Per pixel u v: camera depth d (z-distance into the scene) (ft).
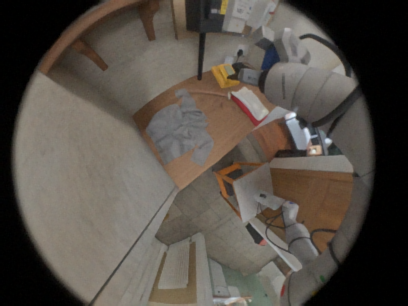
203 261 1.982
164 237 3.820
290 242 0.276
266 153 4.036
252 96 1.025
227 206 3.920
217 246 3.784
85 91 0.235
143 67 0.555
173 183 1.011
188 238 3.739
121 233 0.168
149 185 0.557
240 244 3.772
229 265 3.639
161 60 0.593
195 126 1.029
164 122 1.065
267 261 3.520
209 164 1.063
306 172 1.440
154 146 1.072
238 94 1.041
